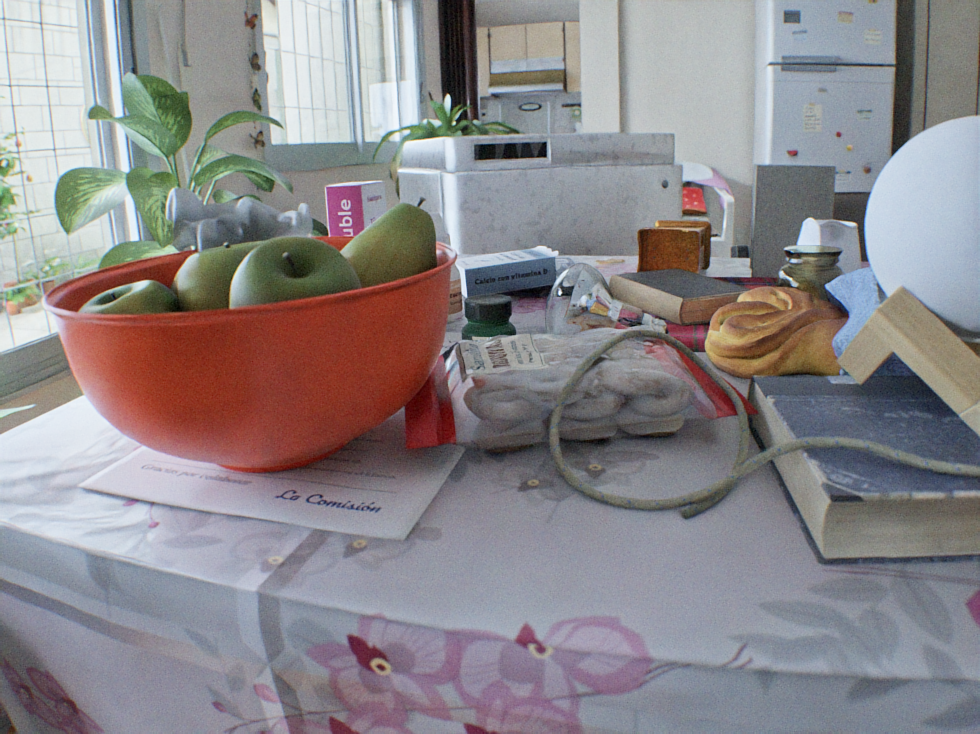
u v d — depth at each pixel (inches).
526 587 10.53
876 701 8.06
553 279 30.84
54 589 12.20
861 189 125.92
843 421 12.98
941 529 10.53
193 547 11.85
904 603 9.34
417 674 9.87
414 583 10.71
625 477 14.21
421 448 15.91
